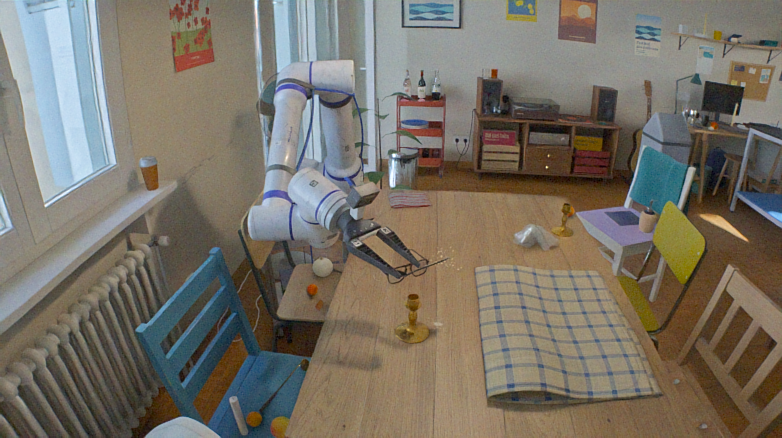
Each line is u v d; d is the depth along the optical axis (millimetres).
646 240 2100
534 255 1404
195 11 1911
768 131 2971
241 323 1358
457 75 4155
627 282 1760
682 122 3355
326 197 1074
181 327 1980
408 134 2537
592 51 3873
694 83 3452
